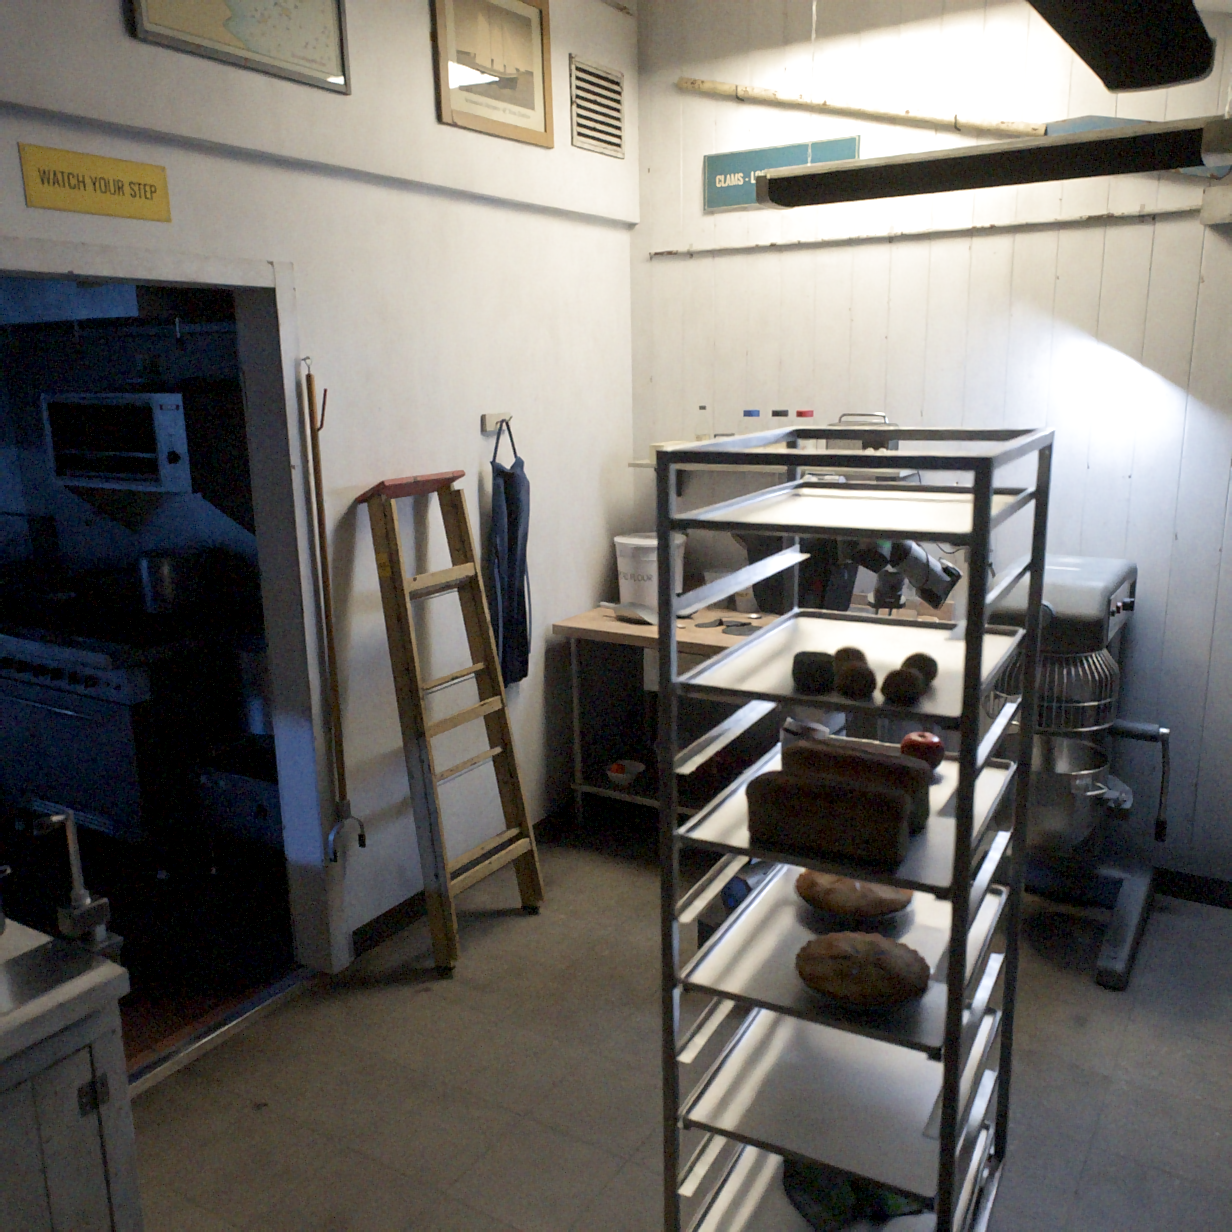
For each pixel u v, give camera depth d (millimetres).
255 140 2850
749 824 1928
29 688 4202
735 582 2062
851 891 2209
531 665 4196
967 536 1596
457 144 3485
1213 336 3465
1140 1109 2785
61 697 4099
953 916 1703
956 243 3808
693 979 2008
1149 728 3645
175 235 2740
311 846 3387
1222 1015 3174
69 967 2013
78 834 4556
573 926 3725
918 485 2211
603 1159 2635
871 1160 1945
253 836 3936
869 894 2196
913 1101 2097
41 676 4160
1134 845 3895
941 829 1961
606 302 4371
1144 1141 2673
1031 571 2135
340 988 3380
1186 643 3677
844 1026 1846
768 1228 2163
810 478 3254
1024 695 2189
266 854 4326
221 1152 2689
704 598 1937
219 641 4188
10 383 5201
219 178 2829
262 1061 3035
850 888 2218
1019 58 3597
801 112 4000
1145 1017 3167
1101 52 2228
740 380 4331
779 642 2168
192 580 4449
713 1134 2221
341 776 3351
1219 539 3566
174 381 4586
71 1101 1983
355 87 3112
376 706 3508
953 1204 1818
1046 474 2086
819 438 2276
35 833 4551
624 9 4150
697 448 1862
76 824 4246
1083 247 3606
